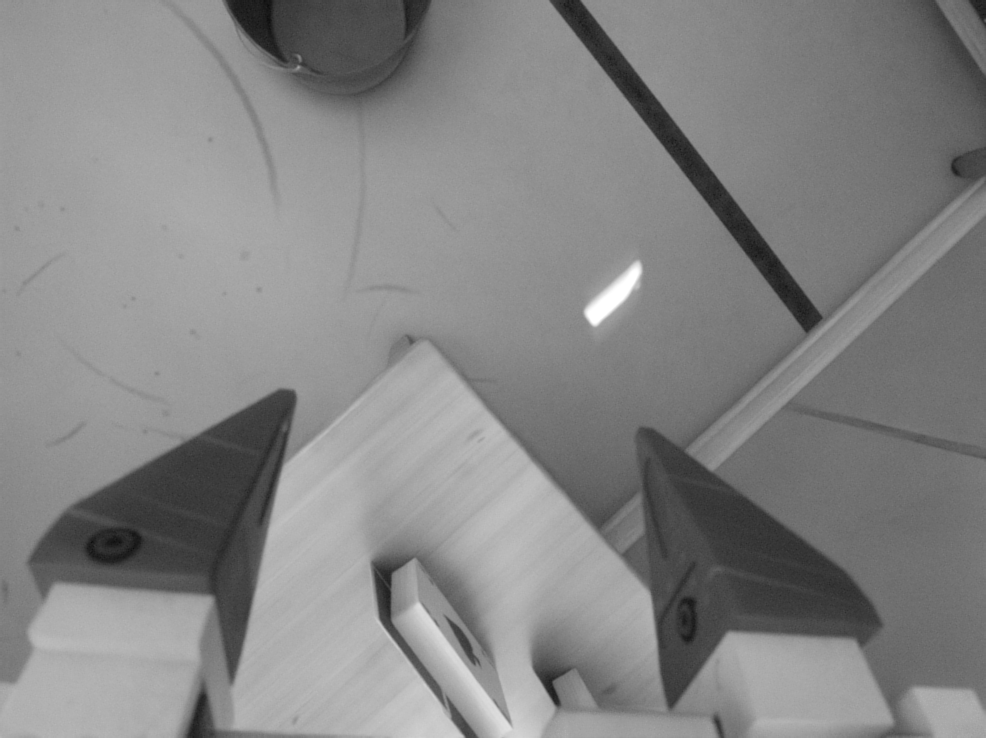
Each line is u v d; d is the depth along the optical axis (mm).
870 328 1282
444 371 390
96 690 88
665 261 1335
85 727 84
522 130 1273
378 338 1271
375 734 404
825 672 104
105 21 1157
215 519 106
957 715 101
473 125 1260
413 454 392
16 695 86
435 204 1263
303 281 1243
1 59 1139
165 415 1230
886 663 703
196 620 94
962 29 1191
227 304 1228
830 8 1335
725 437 1319
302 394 1261
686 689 120
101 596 94
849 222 1381
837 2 1336
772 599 108
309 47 1203
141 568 95
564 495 408
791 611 107
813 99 1347
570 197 1297
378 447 389
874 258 1396
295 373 1256
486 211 1278
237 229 1219
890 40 1359
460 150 1261
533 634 412
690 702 117
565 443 1340
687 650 120
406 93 1238
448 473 396
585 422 1341
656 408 1359
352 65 1216
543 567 409
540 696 417
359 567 394
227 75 1193
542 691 417
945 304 1163
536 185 1286
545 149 1282
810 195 1364
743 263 1357
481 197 1274
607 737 85
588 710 88
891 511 871
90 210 1181
